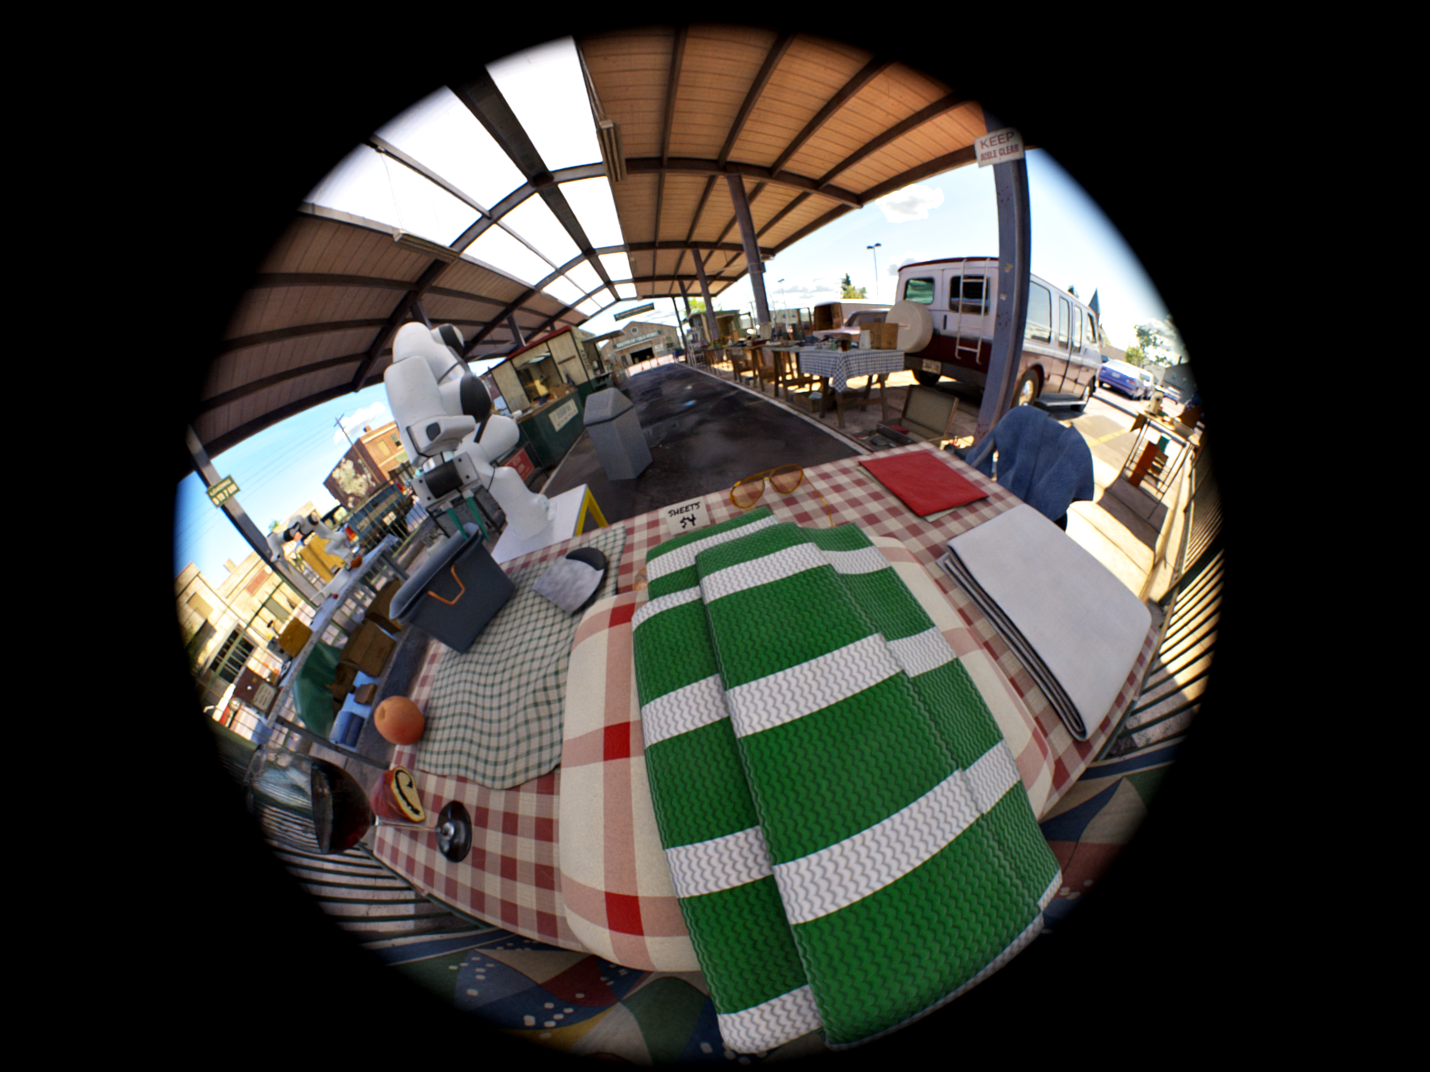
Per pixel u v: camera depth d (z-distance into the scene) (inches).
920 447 19.37
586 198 117.68
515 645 13.73
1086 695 3.28
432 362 13.23
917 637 5.49
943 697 4.11
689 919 2.07
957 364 79.31
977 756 2.93
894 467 17.44
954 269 53.02
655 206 149.43
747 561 7.81
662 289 496.21
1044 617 6.34
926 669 4.73
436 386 10.63
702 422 130.47
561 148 53.63
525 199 83.59
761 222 181.53
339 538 45.63
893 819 2.50
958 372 78.02
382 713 7.94
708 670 5.83
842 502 16.34
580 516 33.77
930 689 4.28
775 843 2.73
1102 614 4.50
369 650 37.86
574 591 15.36
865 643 5.14
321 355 62.06
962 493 13.58
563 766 6.44
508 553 30.48
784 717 4.41
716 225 195.18
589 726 6.40
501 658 13.16
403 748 8.75
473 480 12.94
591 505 41.32
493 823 6.30
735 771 4.10
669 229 203.03
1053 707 4.34
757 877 2.53
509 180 63.16
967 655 5.33
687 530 17.89
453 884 3.73
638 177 101.21
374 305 76.23
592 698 6.92
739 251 254.08
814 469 20.02
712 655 6.09
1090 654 4.06
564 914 3.79
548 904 4.01
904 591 6.62
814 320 307.53
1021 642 6.34
